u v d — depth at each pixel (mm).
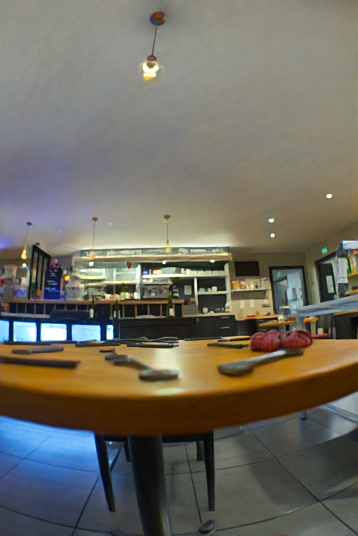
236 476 857
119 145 2094
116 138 1994
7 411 133
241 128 1956
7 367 193
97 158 2236
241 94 1570
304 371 179
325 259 5083
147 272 5437
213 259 5077
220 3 831
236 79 1428
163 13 888
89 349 478
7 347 366
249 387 164
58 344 560
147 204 3300
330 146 2091
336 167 2439
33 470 742
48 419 138
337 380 170
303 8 775
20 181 2354
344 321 3790
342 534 312
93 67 1222
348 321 3677
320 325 3638
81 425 141
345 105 1521
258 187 2969
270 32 1005
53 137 1822
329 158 2290
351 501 460
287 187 2953
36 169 2215
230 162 2464
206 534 440
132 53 1168
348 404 1028
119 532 430
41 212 3172
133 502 661
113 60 1198
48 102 1425
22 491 549
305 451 969
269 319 5003
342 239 4441
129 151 2198
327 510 465
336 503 485
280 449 1058
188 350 460
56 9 706
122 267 5338
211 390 162
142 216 3655
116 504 632
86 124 1758
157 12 871
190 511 614
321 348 290
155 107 1685
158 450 408
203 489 772
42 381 163
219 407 157
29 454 886
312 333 5441
